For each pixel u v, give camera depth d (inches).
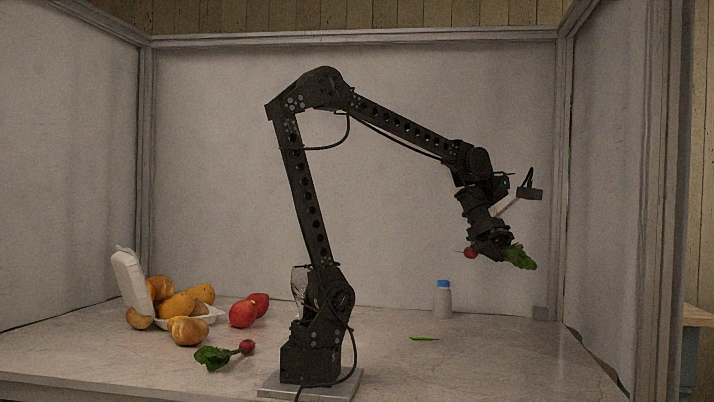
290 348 37.95
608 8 48.57
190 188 72.37
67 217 58.90
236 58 70.82
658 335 31.79
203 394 37.09
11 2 50.53
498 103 64.92
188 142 72.34
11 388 40.37
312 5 97.89
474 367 44.61
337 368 39.47
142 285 51.01
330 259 39.09
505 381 41.38
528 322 61.29
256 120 70.14
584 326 52.15
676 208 32.46
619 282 44.26
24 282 53.52
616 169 45.83
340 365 40.56
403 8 95.15
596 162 50.56
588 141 54.85
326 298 37.18
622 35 45.00
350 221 68.40
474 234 44.44
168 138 72.98
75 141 60.06
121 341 48.94
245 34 68.26
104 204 65.20
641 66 39.39
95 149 63.46
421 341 52.15
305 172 37.83
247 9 99.97
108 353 45.28
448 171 66.09
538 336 55.17
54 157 56.79
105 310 60.91
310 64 68.78
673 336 32.27
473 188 46.13
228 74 71.11
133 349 46.66
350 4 96.72
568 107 61.33
